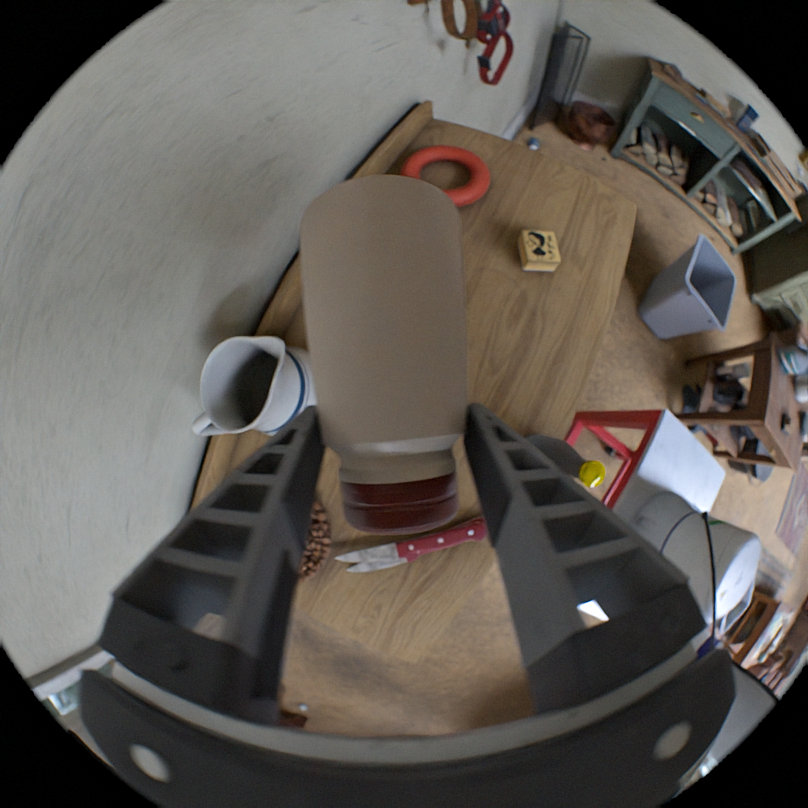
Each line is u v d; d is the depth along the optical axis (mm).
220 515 54
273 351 278
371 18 157
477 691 1154
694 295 724
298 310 446
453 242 91
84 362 169
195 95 115
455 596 412
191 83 99
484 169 394
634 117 760
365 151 402
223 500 61
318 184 364
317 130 284
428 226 83
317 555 415
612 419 731
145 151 119
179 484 386
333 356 83
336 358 83
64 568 155
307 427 87
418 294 81
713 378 902
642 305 1100
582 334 404
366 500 85
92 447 205
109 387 211
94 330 170
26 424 108
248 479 65
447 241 88
